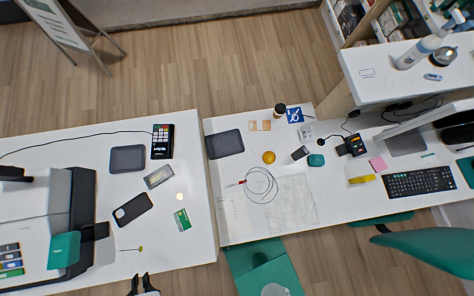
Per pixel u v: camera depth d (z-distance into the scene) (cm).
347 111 93.8
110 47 203.1
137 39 206.3
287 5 213.9
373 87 67.5
